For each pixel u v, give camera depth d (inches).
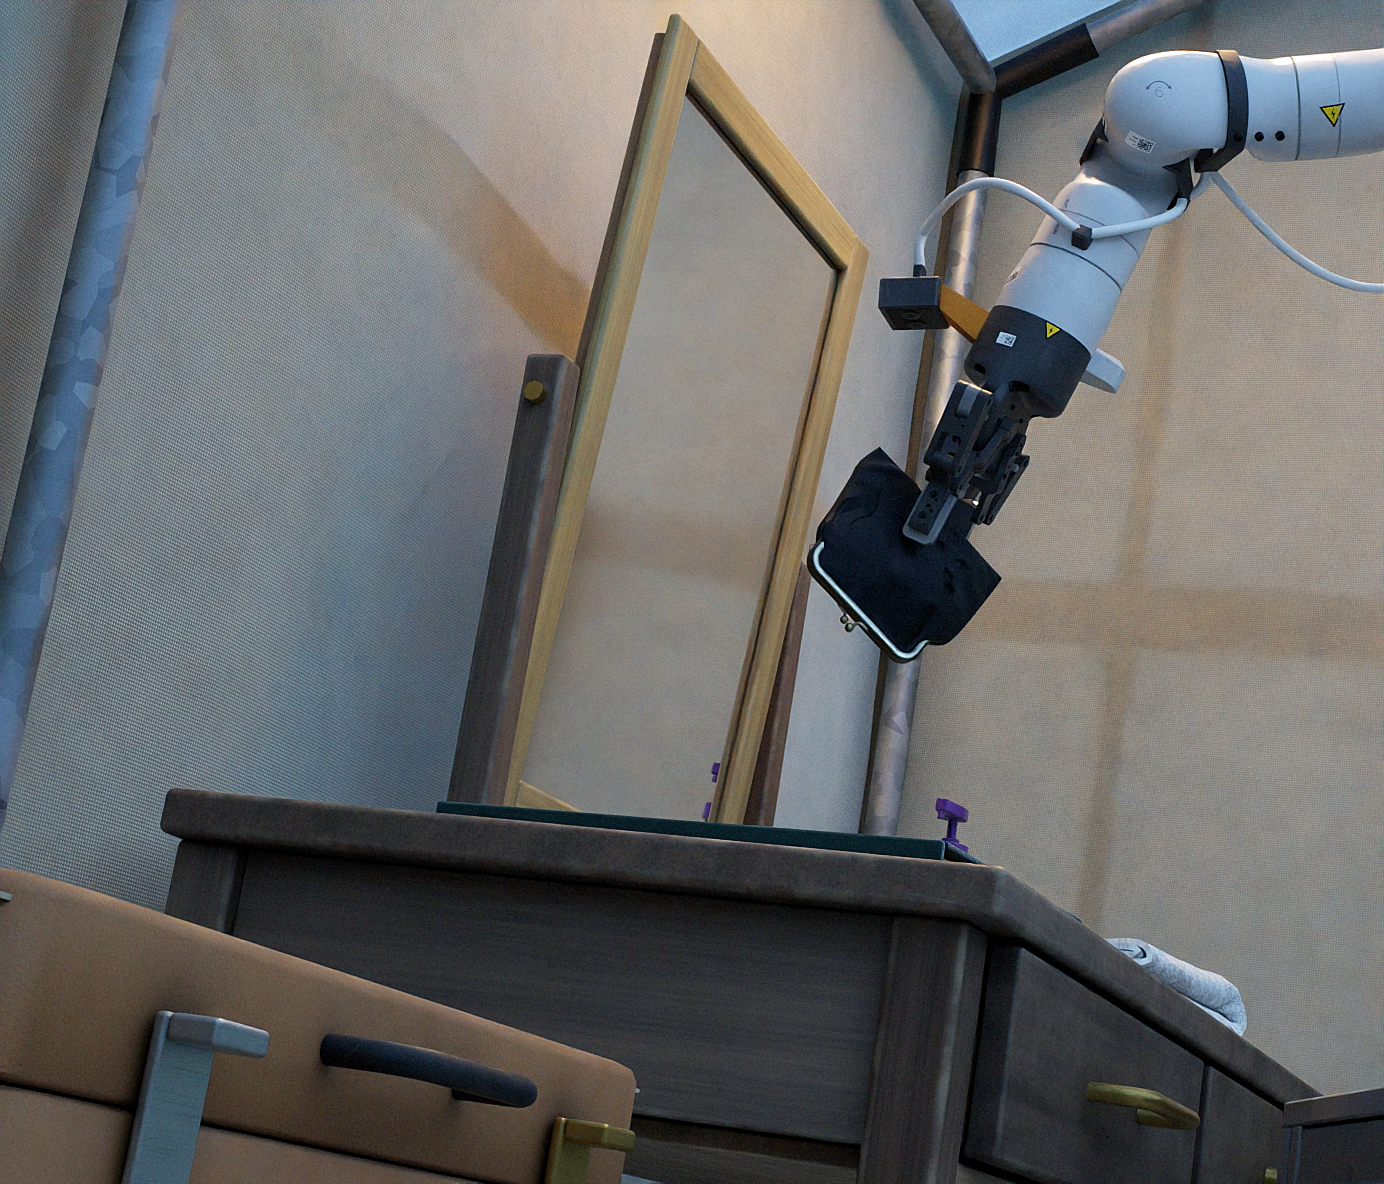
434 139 73.08
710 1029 54.45
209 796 59.26
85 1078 28.64
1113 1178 61.29
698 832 57.62
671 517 78.88
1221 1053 70.44
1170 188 73.53
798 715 101.42
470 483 76.70
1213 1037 69.47
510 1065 37.66
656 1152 60.37
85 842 61.23
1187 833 102.90
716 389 80.65
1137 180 73.42
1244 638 104.12
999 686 107.20
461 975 56.88
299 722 68.97
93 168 58.29
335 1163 33.45
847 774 106.63
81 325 57.25
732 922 54.91
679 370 78.20
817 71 99.03
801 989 53.96
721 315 80.35
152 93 58.71
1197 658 104.65
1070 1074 57.49
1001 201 113.20
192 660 64.48
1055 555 108.15
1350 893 99.92
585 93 82.25
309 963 32.93
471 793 68.80
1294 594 103.77
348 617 70.96
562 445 71.52
